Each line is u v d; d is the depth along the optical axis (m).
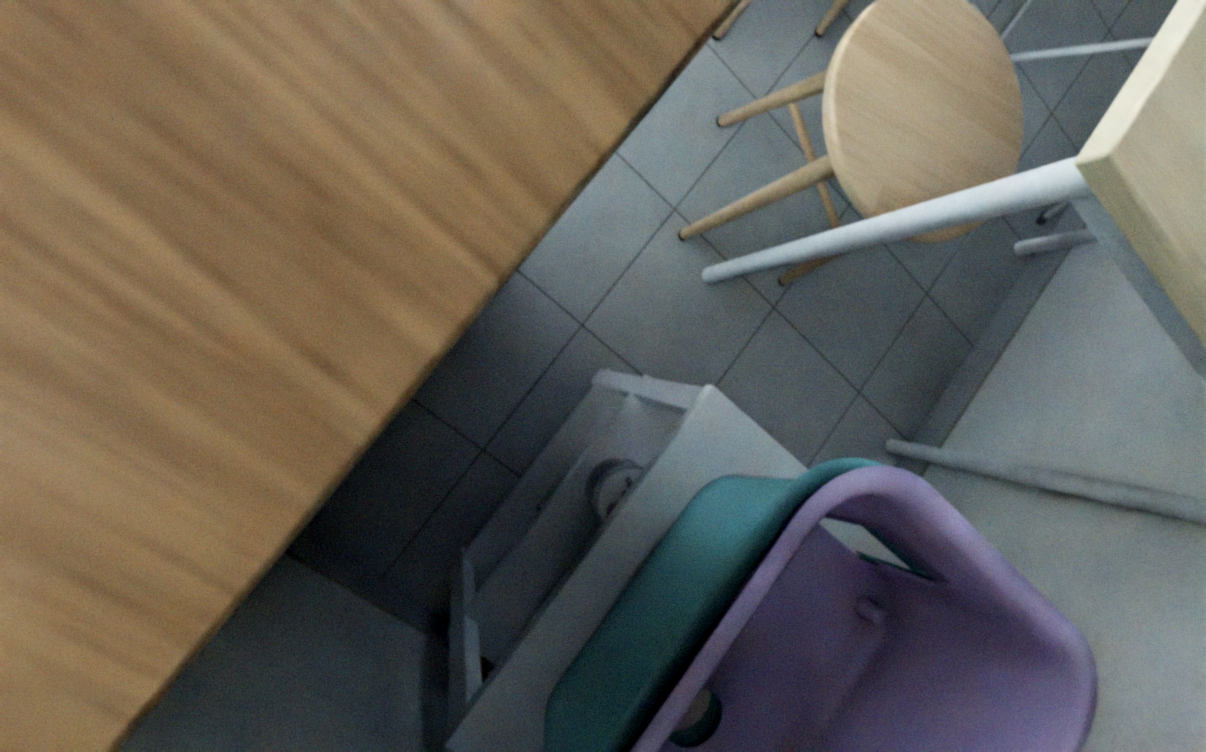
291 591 0.758
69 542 0.085
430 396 0.951
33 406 0.082
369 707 0.659
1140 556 0.799
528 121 0.100
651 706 0.373
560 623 0.551
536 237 0.103
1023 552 0.930
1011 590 0.431
